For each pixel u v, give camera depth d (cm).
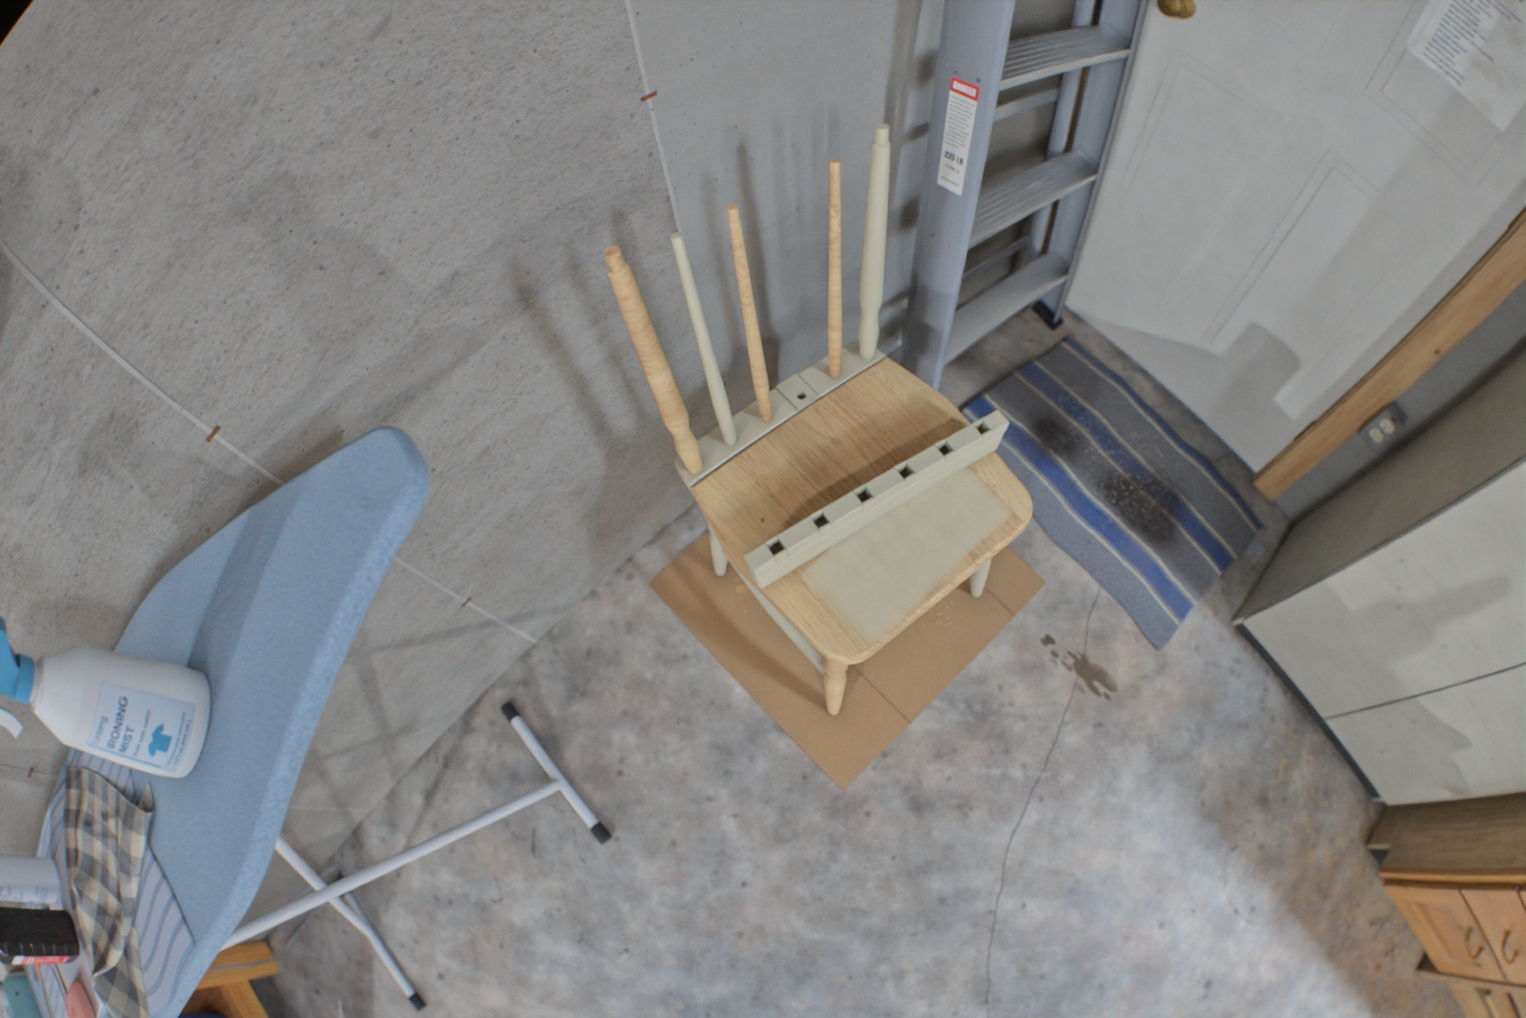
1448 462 71.5
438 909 112.1
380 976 106.4
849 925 114.8
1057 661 129.4
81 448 26.1
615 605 131.3
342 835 112.8
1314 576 101.8
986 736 125.1
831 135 77.0
